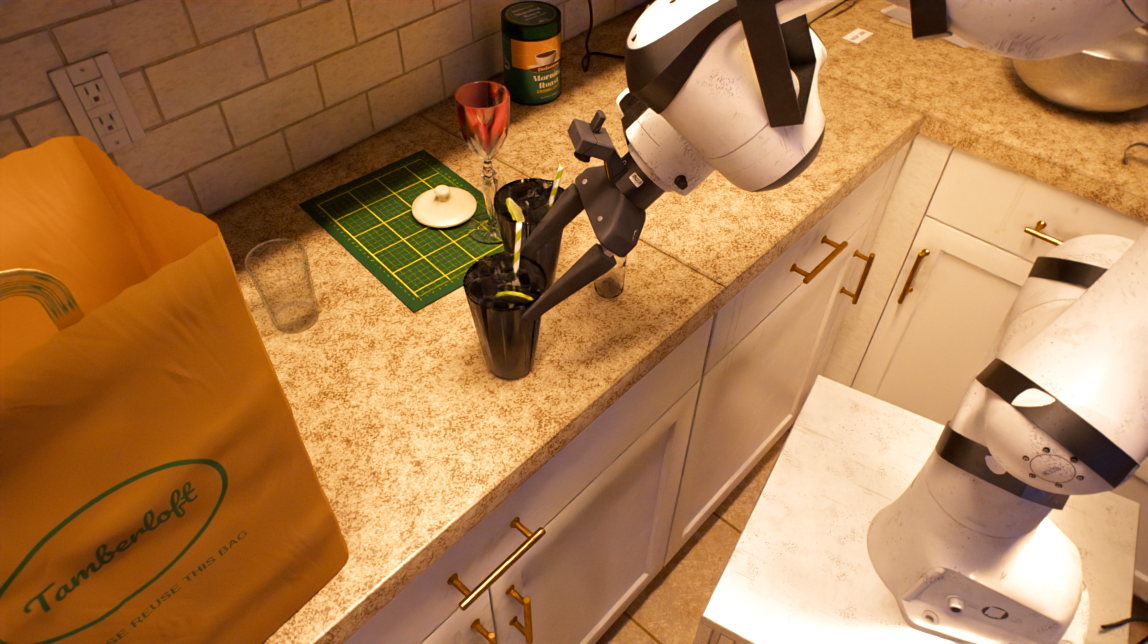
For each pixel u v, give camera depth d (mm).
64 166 530
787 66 543
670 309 980
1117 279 524
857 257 1496
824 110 1323
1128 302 513
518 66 1280
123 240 582
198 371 481
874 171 1258
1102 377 516
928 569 761
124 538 495
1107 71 1205
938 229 1425
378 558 739
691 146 694
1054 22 438
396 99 1255
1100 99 1240
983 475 673
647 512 1322
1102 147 1247
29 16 826
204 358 480
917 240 1467
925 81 1396
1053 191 1249
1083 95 1247
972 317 1483
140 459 476
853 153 1231
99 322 409
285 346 931
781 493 905
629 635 1607
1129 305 513
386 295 995
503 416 859
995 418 559
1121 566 843
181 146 1024
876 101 1345
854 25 1554
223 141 1065
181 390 477
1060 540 769
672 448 1216
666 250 1061
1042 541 747
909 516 785
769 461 1911
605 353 926
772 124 587
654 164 707
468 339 941
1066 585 748
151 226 522
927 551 762
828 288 1480
